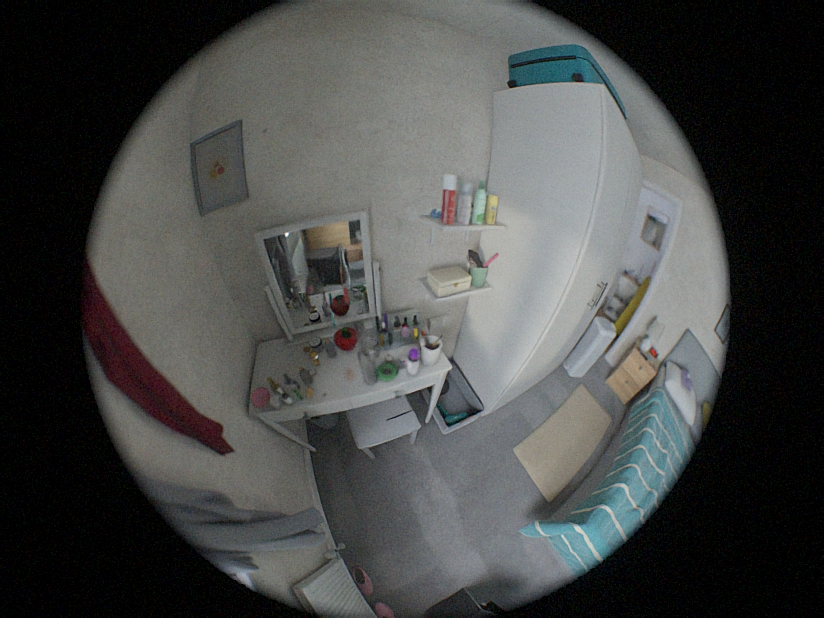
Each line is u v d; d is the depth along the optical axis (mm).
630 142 246
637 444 368
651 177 537
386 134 579
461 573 321
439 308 1230
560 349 1067
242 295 722
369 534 602
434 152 678
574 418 1106
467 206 687
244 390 631
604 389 1243
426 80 454
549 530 311
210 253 544
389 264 931
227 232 551
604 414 1027
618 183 356
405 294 1071
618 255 721
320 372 773
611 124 194
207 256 522
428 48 337
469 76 457
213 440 273
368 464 1016
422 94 497
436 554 479
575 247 505
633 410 727
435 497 830
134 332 138
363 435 830
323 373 770
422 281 1012
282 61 226
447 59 386
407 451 1105
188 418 213
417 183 744
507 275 876
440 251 988
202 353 423
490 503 743
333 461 1005
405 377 774
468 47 334
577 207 448
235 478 304
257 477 417
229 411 469
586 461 765
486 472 936
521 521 570
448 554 470
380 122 541
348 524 646
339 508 733
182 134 182
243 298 732
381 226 809
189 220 381
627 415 841
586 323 1098
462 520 674
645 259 1409
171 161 193
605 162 281
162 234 248
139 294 167
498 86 500
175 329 308
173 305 311
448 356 1620
